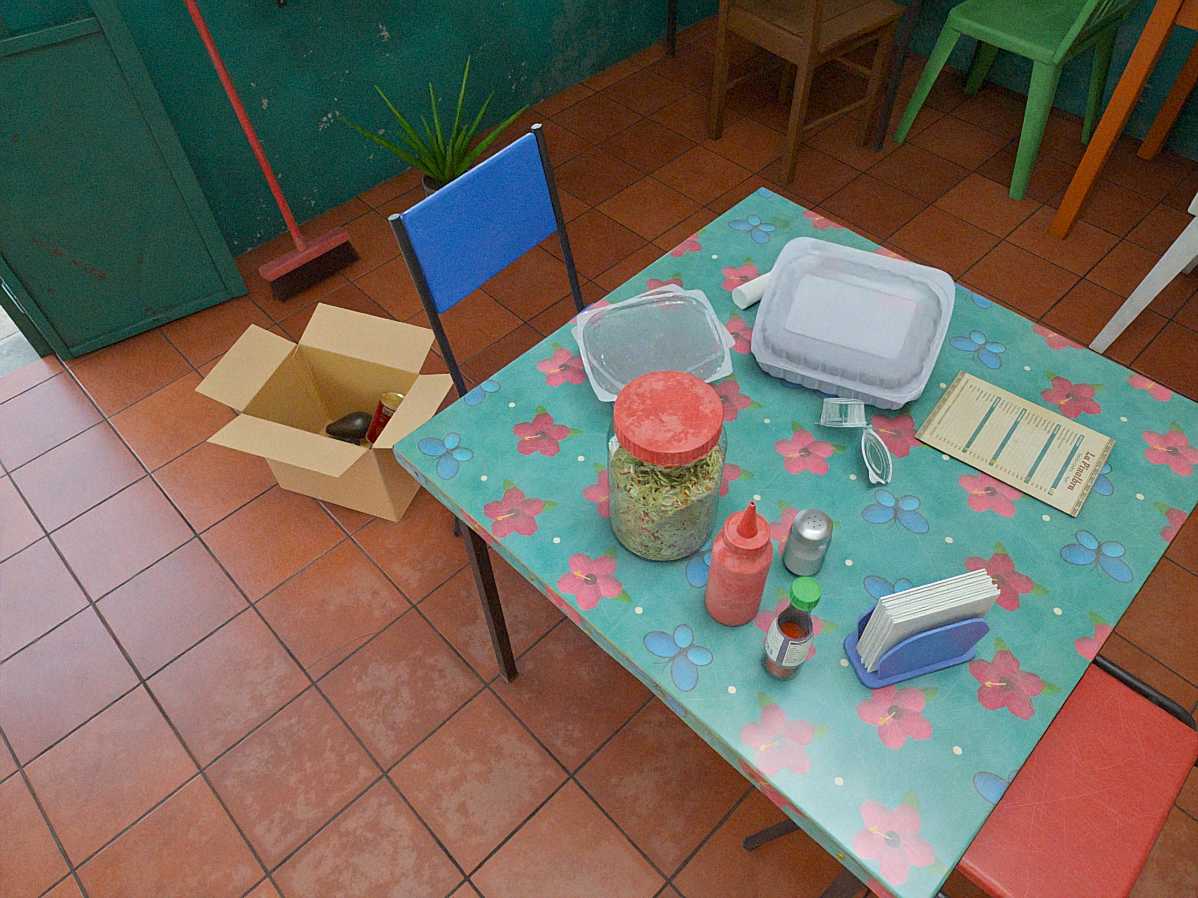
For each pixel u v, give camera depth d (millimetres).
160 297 2328
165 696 1701
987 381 1170
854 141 2878
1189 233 1966
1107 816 1079
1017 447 1095
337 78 2473
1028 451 1091
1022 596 963
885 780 840
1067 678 901
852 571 989
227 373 1850
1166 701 1203
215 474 2051
